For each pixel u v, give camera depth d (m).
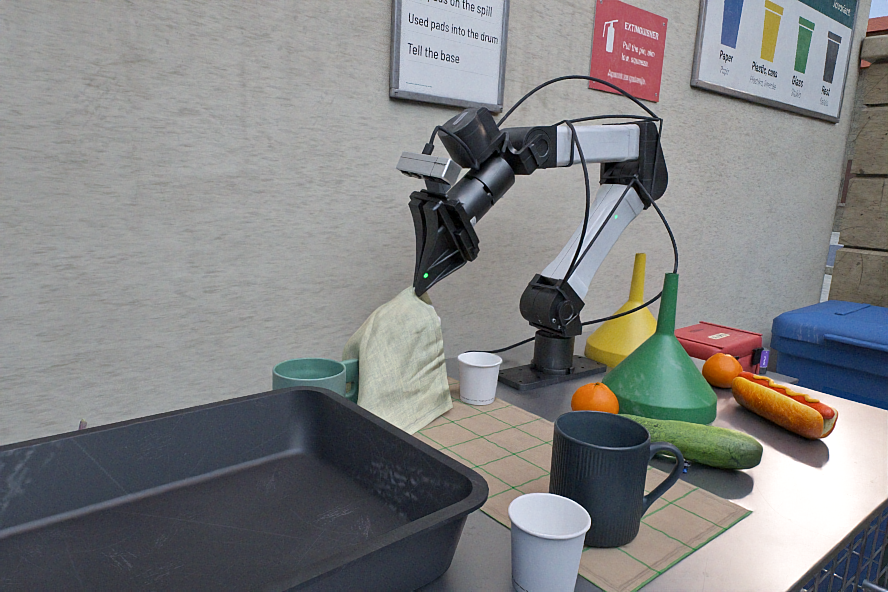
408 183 0.976
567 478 0.515
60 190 0.679
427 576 0.452
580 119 0.882
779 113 1.751
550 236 1.217
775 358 2.057
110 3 0.678
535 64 1.106
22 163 0.653
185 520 0.523
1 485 0.488
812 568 0.507
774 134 1.755
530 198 1.161
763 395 0.819
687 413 0.789
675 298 0.829
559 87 1.156
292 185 0.852
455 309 1.090
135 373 0.765
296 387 0.665
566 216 1.237
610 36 1.218
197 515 0.531
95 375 0.736
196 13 0.735
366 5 0.874
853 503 0.616
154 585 0.441
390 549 0.411
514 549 0.455
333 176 0.890
